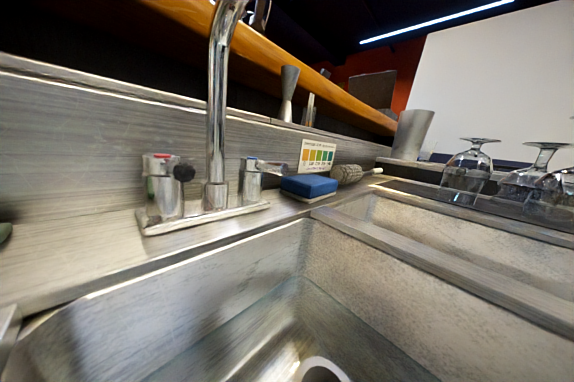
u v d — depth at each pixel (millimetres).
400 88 4008
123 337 131
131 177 193
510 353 142
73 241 137
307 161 410
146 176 151
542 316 129
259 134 296
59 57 310
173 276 145
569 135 1056
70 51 316
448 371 172
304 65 482
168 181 156
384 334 212
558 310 131
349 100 705
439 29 3395
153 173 151
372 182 584
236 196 248
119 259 125
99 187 178
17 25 275
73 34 313
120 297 122
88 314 112
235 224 195
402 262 191
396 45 3972
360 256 223
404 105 3990
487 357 152
